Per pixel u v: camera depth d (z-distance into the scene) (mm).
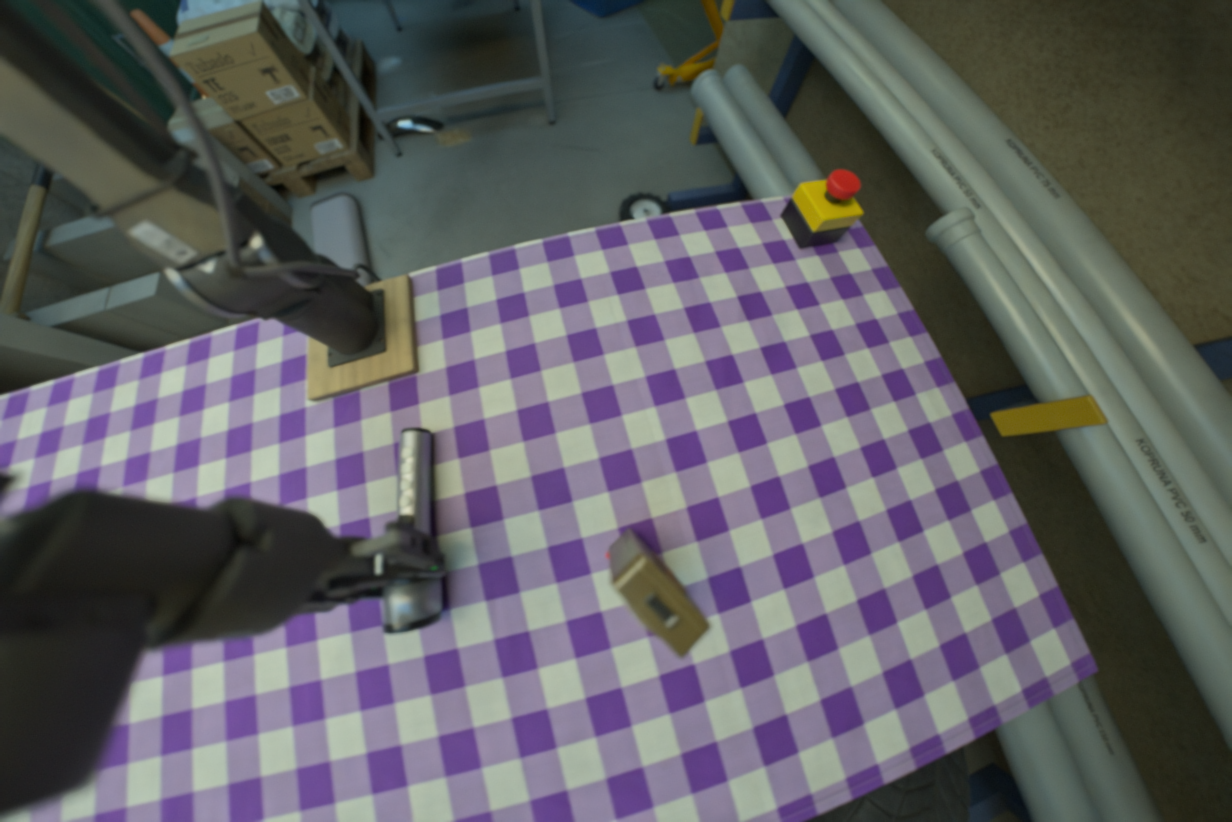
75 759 71
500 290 373
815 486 315
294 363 346
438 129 1540
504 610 282
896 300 378
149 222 165
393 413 331
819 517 307
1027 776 509
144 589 101
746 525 305
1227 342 347
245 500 145
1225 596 300
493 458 320
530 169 1463
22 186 899
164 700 251
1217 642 286
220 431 323
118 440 318
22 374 719
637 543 224
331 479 311
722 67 1276
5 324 636
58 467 308
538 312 365
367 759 245
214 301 209
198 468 311
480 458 320
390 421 329
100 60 134
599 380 343
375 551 187
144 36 120
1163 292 423
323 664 264
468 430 327
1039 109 494
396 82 1681
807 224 369
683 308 368
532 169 1463
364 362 333
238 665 261
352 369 331
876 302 376
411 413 331
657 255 388
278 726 249
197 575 115
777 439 328
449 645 273
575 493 312
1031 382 403
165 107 1424
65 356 727
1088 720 505
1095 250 408
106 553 92
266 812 230
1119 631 546
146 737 242
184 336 970
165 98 1407
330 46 1037
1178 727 486
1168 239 406
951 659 269
